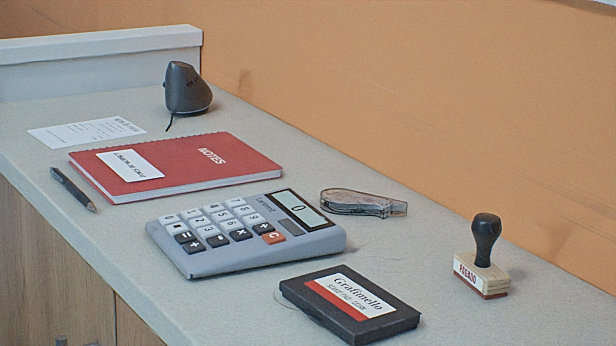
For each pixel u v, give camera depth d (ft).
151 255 3.141
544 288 3.062
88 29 6.375
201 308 2.835
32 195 3.684
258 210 3.322
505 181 3.372
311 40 4.232
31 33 7.347
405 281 3.059
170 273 3.031
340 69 4.086
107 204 3.507
